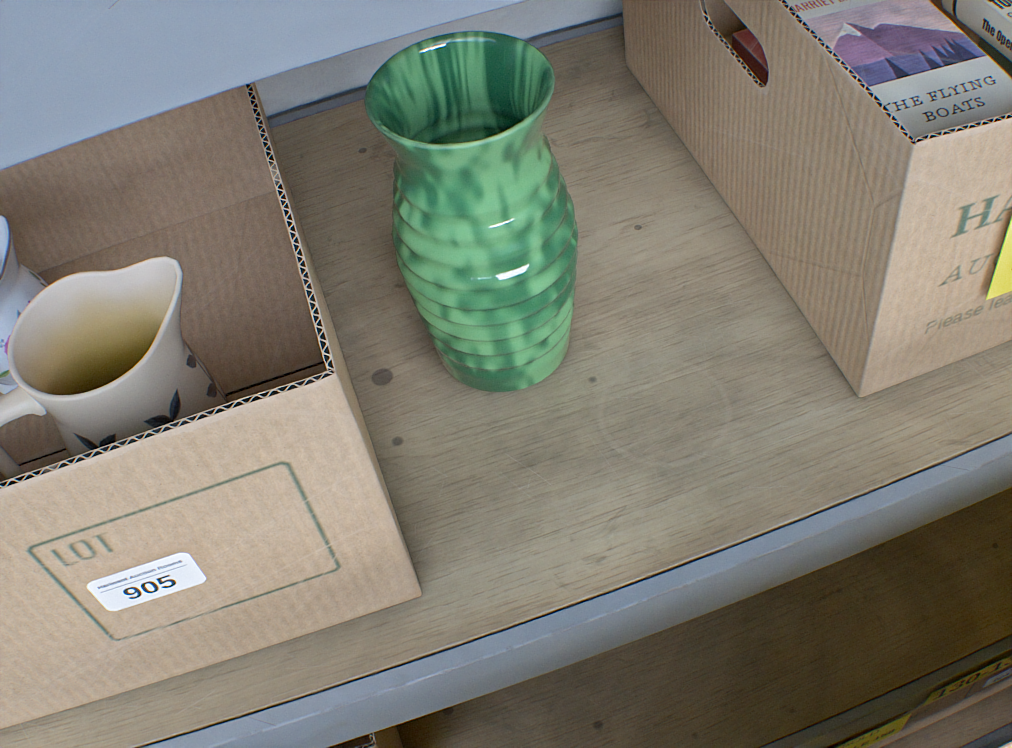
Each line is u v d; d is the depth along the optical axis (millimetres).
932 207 516
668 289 701
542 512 613
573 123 808
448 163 515
